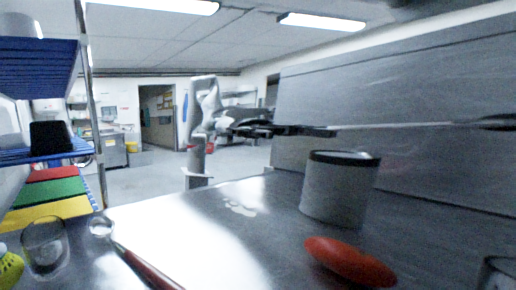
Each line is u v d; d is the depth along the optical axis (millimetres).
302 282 198
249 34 1779
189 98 724
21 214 635
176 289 185
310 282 197
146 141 4620
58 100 2116
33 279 230
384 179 374
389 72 346
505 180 271
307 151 484
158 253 256
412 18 275
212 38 1803
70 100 2331
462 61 284
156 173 2185
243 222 310
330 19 1551
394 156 358
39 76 606
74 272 236
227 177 1873
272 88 5247
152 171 2276
